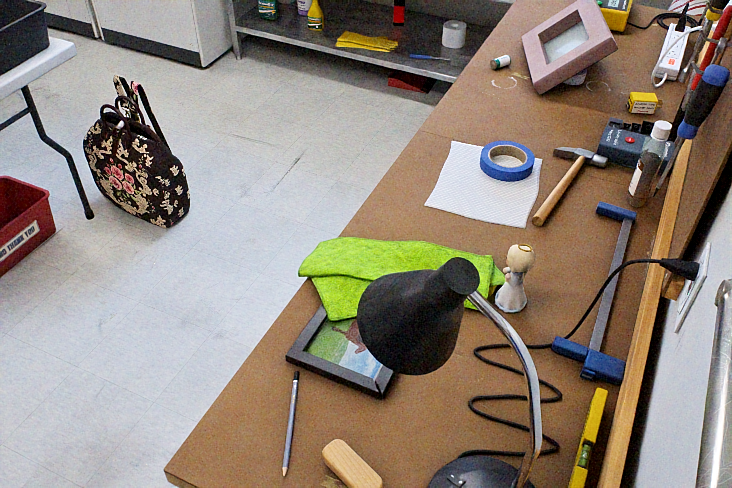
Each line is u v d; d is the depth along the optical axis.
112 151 2.456
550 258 1.228
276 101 3.310
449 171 1.415
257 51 3.685
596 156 1.424
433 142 1.495
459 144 1.488
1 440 1.946
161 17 3.413
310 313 1.126
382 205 1.334
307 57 3.641
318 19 3.384
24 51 2.053
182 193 2.575
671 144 1.428
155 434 1.965
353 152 3.003
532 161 1.401
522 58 1.782
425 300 0.687
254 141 3.058
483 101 1.623
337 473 0.889
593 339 1.074
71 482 1.854
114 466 1.890
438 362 0.752
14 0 2.109
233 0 3.388
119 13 3.524
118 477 1.866
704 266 0.853
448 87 3.423
